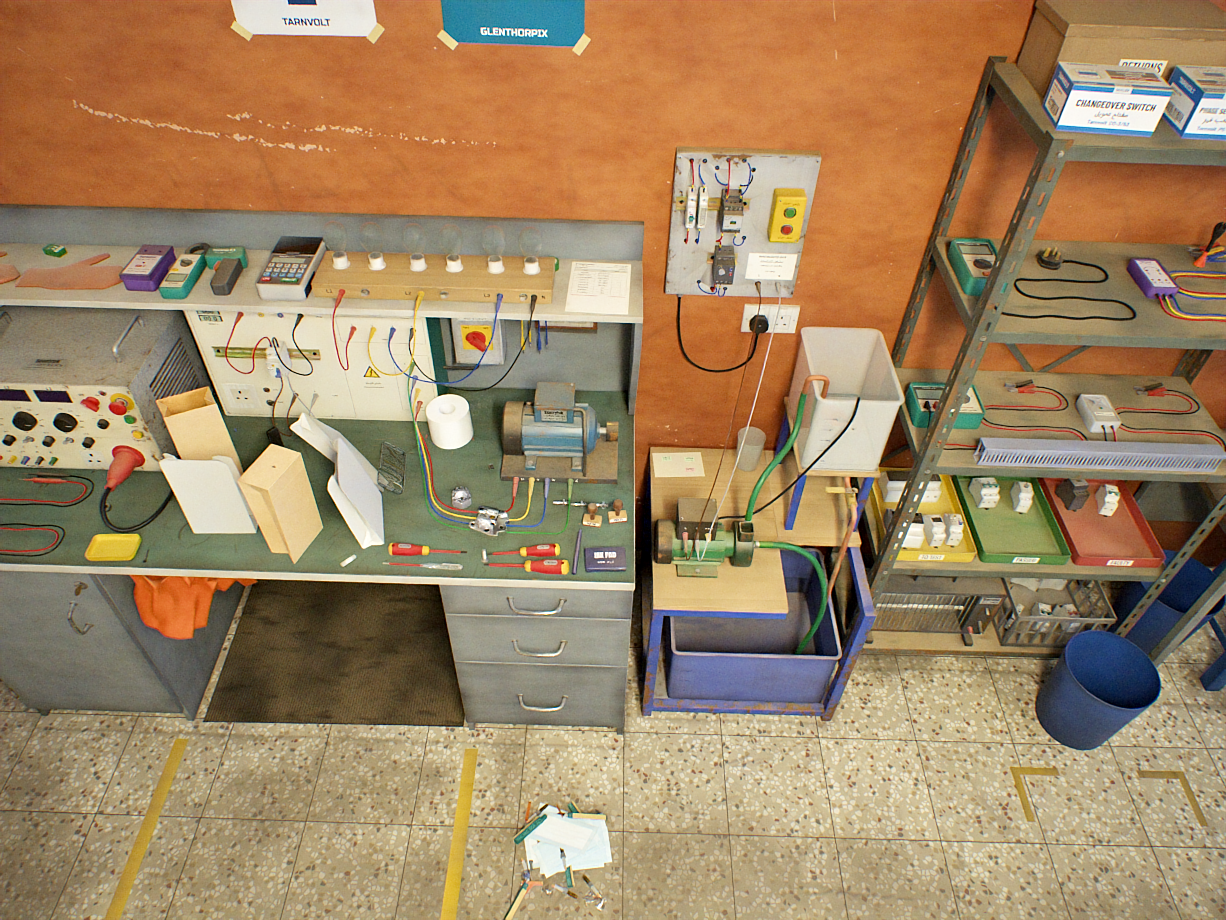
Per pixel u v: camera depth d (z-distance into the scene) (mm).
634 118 1920
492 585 2009
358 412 2344
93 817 2404
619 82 1863
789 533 2415
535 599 2083
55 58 1852
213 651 2735
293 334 2069
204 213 2090
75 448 2146
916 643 2735
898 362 2385
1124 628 2606
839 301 2257
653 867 2341
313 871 2316
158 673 2399
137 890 2272
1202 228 2079
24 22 1800
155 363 2108
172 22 1794
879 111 1895
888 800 2485
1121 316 1878
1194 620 2452
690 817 2440
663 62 1831
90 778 2483
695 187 1998
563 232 2105
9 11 1785
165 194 2080
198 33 1809
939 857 2374
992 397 2315
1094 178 1994
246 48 1829
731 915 2259
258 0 1759
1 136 1982
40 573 2056
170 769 2507
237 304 1993
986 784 2523
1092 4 1656
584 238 2116
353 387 2279
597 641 2210
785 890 2306
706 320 2311
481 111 1916
